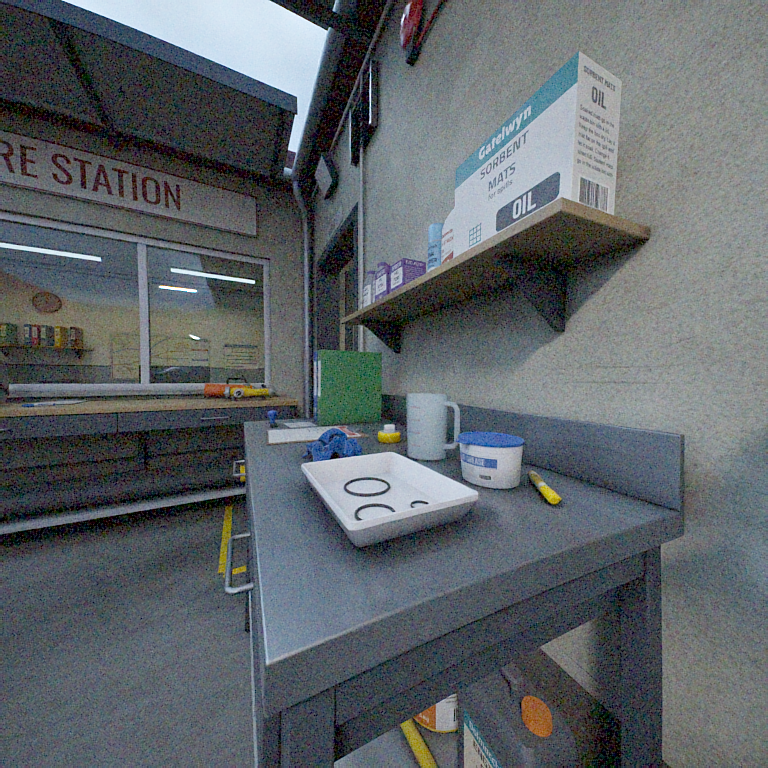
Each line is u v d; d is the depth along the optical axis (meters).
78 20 1.596
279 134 2.243
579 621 0.487
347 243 2.332
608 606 0.519
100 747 0.944
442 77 1.138
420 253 1.262
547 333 0.747
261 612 0.278
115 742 0.956
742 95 0.478
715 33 0.505
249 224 2.822
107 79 1.934
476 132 0.976
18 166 2.210
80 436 2.385
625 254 0.606
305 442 0.937
